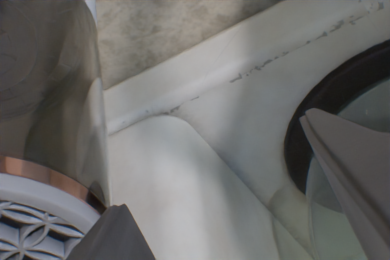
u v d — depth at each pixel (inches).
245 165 16.78
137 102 15.48
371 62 14.67
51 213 9.41
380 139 3.36
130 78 16.03
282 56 14.61
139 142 14.86
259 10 15.54
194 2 15.20
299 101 15.55
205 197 14.35
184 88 15.11
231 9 15.44
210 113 15.49
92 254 3.97
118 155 14.95
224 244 14.20
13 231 9.84
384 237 2.47
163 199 13.86
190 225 13.54
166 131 14.84
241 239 15.15
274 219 17.76
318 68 14.95
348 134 3.67
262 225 16.75
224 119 15.66
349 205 3.34
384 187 2.81
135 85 15.78
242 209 15.99
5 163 9.22
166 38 15.78
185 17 15.45
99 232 4.24
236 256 14.50
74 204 9.52
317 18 14.35
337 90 15.10
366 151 3.30
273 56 14.62
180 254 13.12
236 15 15.56
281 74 14.95
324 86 15.07
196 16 15.46
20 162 9.32
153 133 14.84
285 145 16.25
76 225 9.64
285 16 14.76
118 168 14.77
